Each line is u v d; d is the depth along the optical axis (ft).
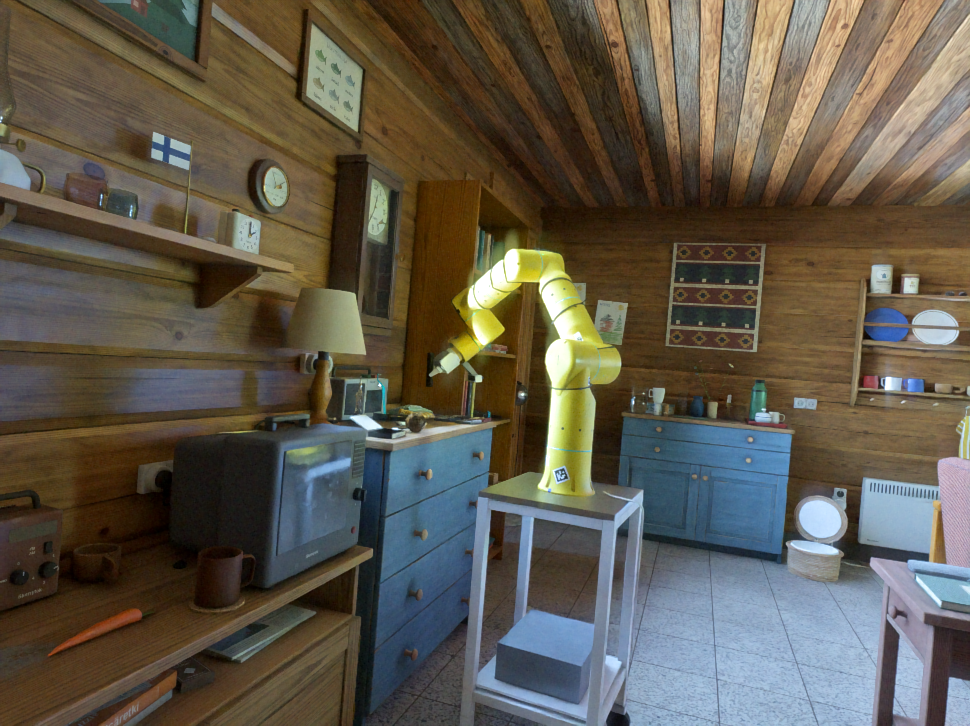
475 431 7.550
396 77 8.086
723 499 12.622
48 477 4.124
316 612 5.306
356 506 5.204
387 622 5.769
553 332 15.261
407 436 6.002
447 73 8.616
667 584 10.583
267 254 5.997
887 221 12.949
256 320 5.932
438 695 6.524
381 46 7.671
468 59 8.165
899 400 12.767
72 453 4.270
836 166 10.983
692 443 12.831
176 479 4.605
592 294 14.934
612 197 14.102
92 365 4.367
